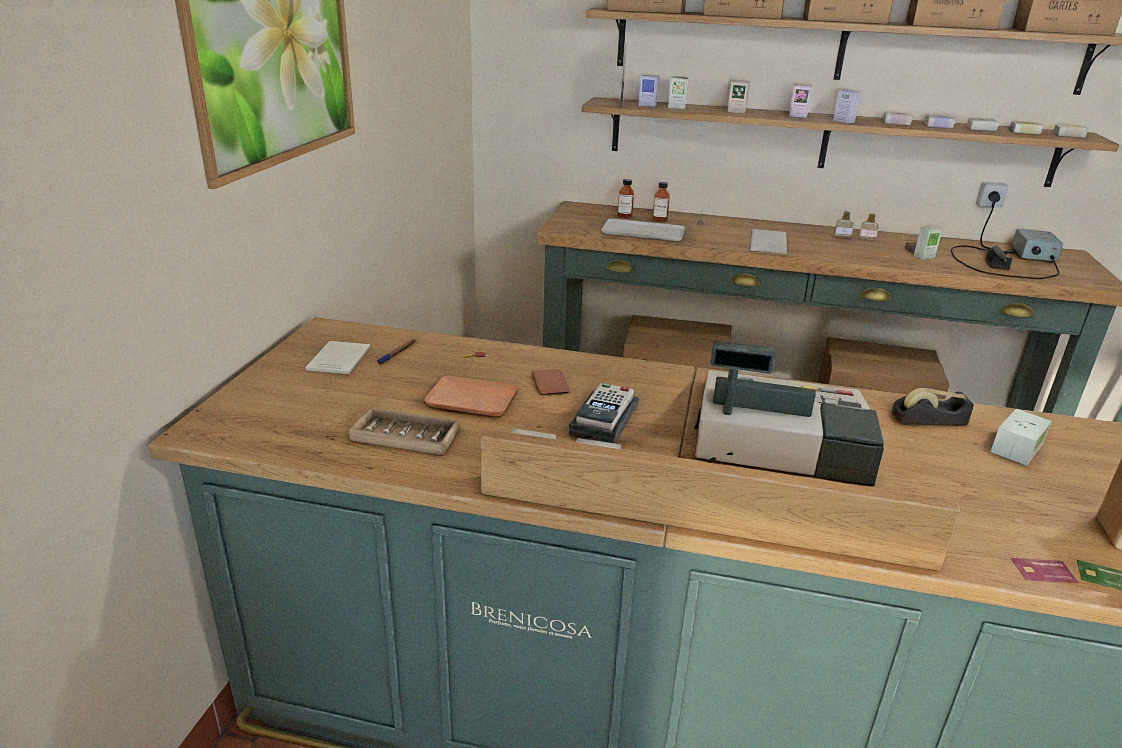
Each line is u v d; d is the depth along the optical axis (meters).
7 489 1.294
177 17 1.527
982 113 2.819
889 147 2.937
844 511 1.282
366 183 2.397
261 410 1.672
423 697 1.774
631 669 1.590
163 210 1.561
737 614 1.466
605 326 3.525
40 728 1.430
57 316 1.345
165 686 1.769
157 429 1.629
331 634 1.748
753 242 2.876
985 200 2.901
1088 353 2.693
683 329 3.254
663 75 3.002
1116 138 2.761
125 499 1.565
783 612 1.440
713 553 1.354
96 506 1.491
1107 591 1.265
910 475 1.539
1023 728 1.435
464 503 1.429
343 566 1.643
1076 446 1.657
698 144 3.086
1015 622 1.339
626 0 2.737
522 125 3.207
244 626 1.804
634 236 2.891
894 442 1.646
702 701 1.585
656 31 2.939
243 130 1.766
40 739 1.434
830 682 1.489
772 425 1.495
